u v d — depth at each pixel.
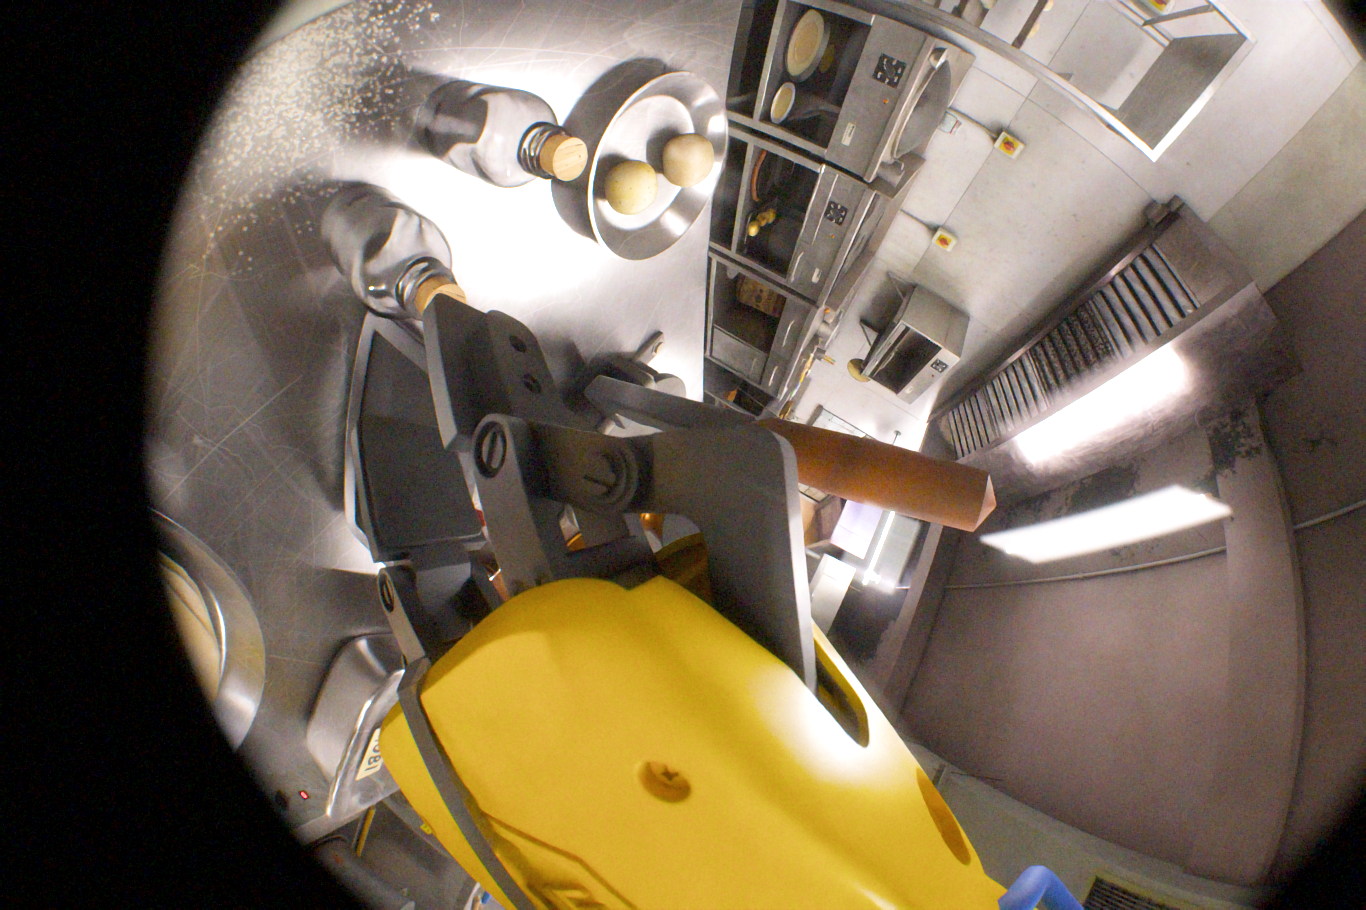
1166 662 0.878
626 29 0.130
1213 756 0.465
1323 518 0.511
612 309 0.307
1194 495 1.158
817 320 2.050
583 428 0.259
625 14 0.121
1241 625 0.588
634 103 0.177
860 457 0.156
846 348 3.007
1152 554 1.242
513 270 0.177
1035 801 0.917
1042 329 1.909
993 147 1.377
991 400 2.394
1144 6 0.553
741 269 1.838
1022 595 1.934
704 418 0.205
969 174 1.540
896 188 1.269
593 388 0.260
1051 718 1.191
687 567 0.069
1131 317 1.386
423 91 0.066
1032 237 1.630
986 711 1.565
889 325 2.485
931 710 1.944
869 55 0.825
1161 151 0.578
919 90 0.901
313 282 0.062
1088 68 0.885
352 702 0.079
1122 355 1.445
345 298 0.080
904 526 4.309
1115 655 1.122
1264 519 0.675
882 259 2.195
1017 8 0.828
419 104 0.068
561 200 0.182
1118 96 0.904
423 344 0.102
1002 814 0.769
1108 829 0.573
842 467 0.157
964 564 2.727
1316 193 0.547
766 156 1.341
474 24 0.063
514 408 0.052
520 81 0.104
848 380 3.329
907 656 2.417
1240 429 0.903
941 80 0.910
